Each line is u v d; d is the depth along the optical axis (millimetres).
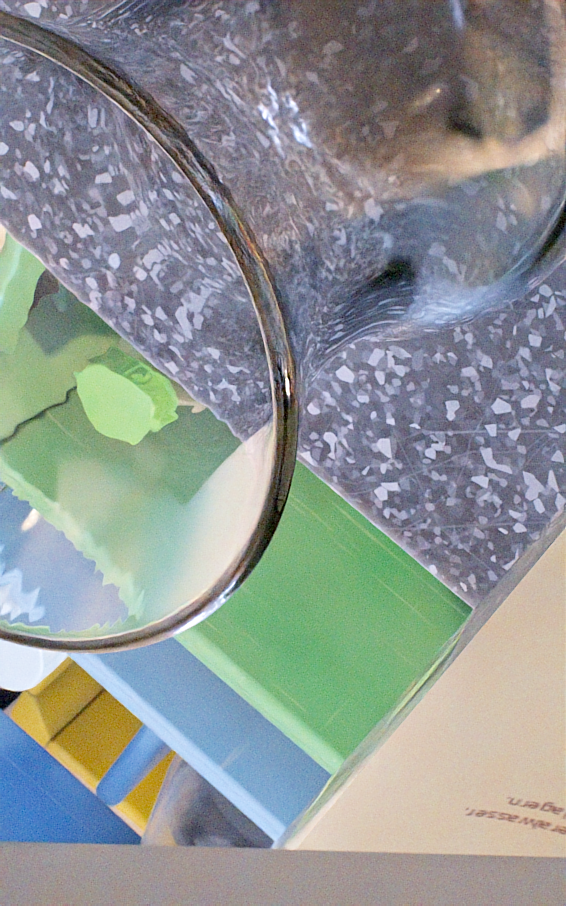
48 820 927
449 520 295
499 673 191
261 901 73
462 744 181
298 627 727
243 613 719
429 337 285
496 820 169
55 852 75
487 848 166
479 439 288
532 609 202
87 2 288
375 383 292
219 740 732
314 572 747
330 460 300
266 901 73
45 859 75
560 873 76
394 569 766
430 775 178
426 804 174
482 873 76
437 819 171
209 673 749
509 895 74
